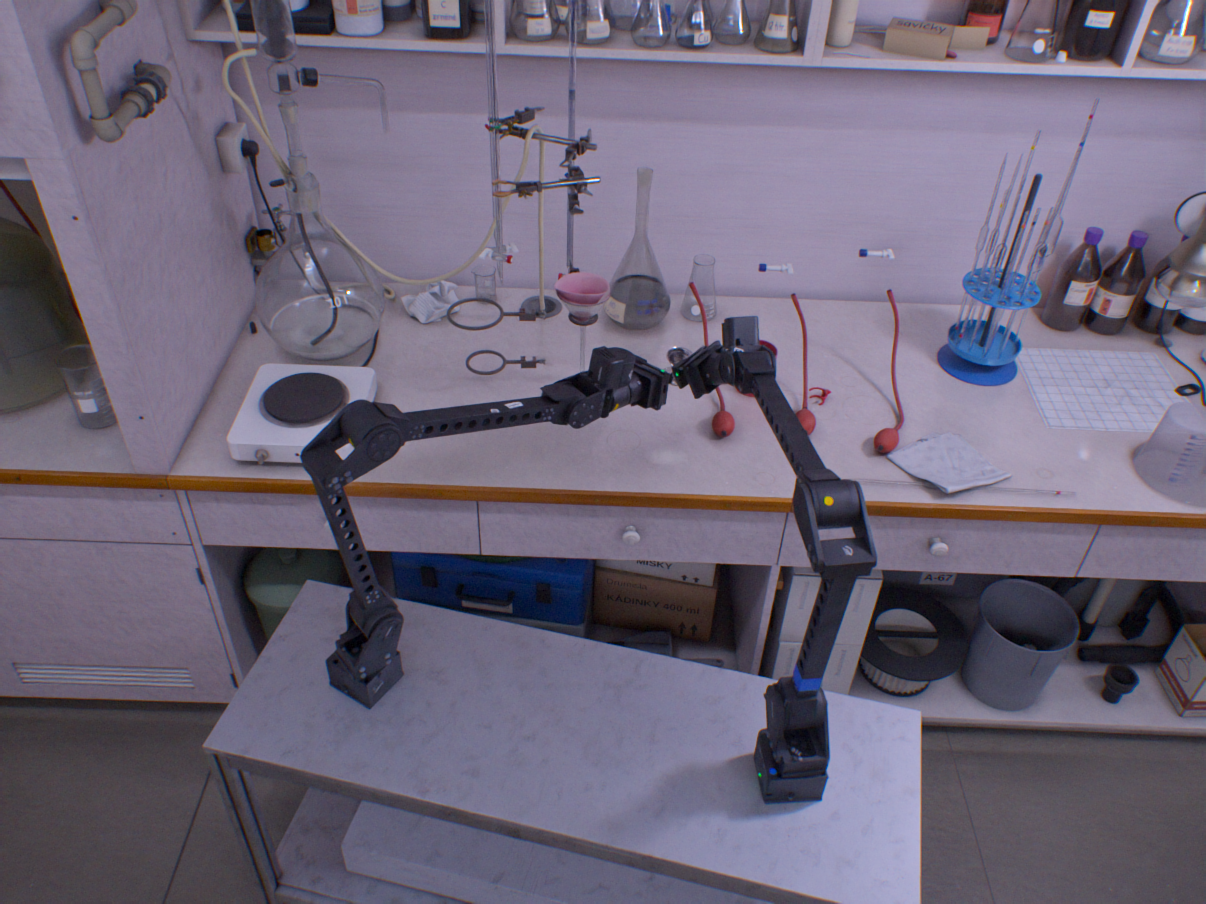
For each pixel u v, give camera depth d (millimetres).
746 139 2296
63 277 2486
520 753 1736
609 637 2614
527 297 2490
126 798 2334
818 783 1658
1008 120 2259
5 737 2444
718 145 2307
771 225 2432
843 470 2042
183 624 2264
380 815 2048
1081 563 2092
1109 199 2375
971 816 2369
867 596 2225
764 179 2357
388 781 1689
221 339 2215
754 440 2104
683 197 2389
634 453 2060
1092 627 2610
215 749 1725
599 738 1764
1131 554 2068
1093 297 2427
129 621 2261
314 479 1505
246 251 2350
